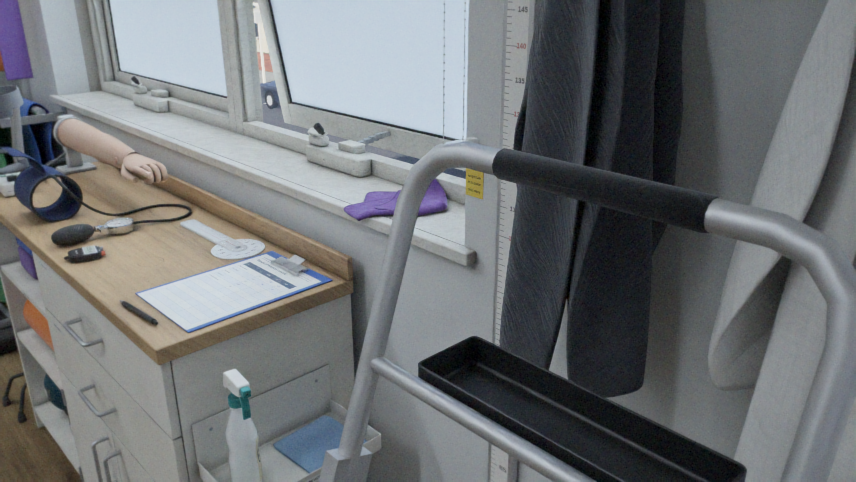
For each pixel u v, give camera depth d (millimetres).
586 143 766
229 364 1318
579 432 649
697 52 842
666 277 951
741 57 806
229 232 1727
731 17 803
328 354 1486
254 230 1708
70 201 1874
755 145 819
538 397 702
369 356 726
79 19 2712
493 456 1291
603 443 634
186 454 1305
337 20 1762
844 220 649
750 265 728
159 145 2119
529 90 881
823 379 434
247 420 1261
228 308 1332
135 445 1479
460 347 744
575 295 852
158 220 1785
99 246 1643
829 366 432
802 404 712
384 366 714
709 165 866
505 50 1032
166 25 2378
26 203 1784
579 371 920
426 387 675
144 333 1249
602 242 873
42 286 1750
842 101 608
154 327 1270
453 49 1506
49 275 1665
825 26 662
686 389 972
